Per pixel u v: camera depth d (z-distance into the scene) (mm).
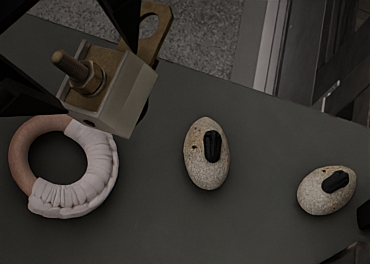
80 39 655
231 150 678
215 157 642
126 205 634
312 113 715
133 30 476
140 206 638
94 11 1466
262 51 1567
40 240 604
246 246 662
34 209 596
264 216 674
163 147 657
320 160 706
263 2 1597
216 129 652
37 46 640
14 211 602
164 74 674
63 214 600
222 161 650
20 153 598
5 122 616
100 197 613
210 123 653
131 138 649
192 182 659
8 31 635
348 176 677
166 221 643
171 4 1526
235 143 681
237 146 681
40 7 1431
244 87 698
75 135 619
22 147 600
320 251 685
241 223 665
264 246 667
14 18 410
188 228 648
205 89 684
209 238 652
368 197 715
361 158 722
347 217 702
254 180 679
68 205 601
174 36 1511
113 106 494
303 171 698
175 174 655
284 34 1593
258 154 686
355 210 707
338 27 1352
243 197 672
